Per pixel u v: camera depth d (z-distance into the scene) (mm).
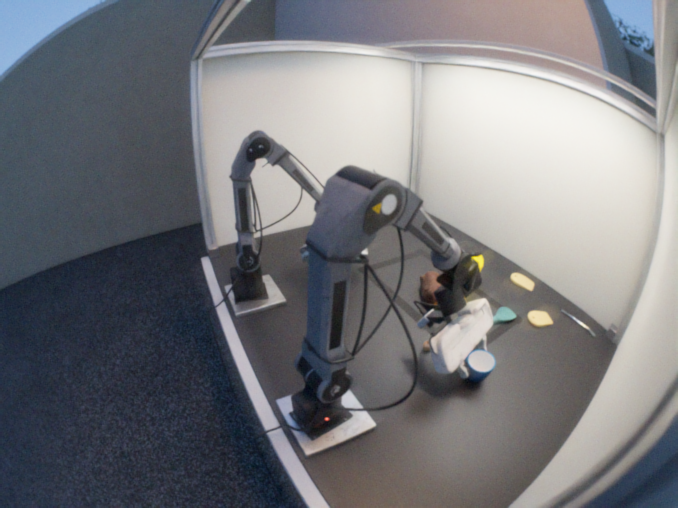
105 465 882
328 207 396
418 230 460
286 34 2472
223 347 1773
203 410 1366
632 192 508
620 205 574
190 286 2303
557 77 620
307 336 475
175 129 2744
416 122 1313
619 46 707
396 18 1275
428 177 1400
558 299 854
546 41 636
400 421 559
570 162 734
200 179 1013
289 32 2406
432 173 1369
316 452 493
